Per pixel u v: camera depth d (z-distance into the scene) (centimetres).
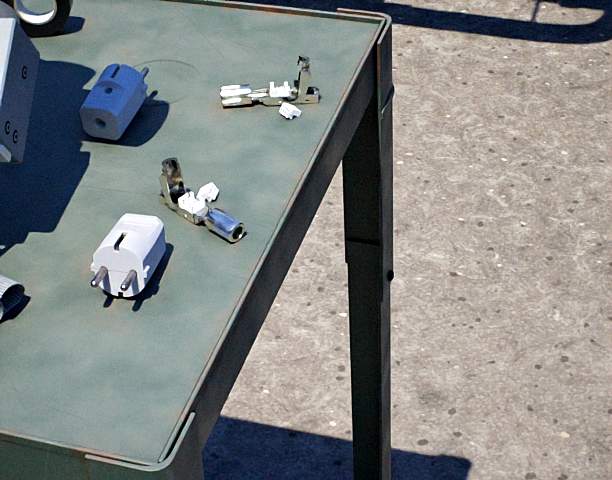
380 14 110.8
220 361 81.6
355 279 128.9
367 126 118.1
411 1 285.0
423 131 247.5
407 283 215.3
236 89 101.3
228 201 93.1
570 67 262.8
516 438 188.8
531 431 189.7
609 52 266.8
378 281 122.9
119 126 98.0
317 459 187.5
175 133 99.7
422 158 241.1
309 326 208.5
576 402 193.6
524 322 207.2
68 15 110.2
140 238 84.7
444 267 217.9
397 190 234.1
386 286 124.2
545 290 212.6
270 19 112.1
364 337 133.1
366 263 127.3
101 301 85.6
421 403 194.9
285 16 112.4
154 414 77.8
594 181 234.0
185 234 90.5
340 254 221.5
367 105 108.4
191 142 98.7
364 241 126.1
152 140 99.1
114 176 95.9
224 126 100.1
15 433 76.3
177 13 113.6
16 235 91.2
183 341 82.5
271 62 106.8
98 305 85.3
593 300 210.3
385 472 140.4
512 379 197.8
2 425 77.5
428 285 214.7
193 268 87.7
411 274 216.9
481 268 217.4
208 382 80.0
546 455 186.1
